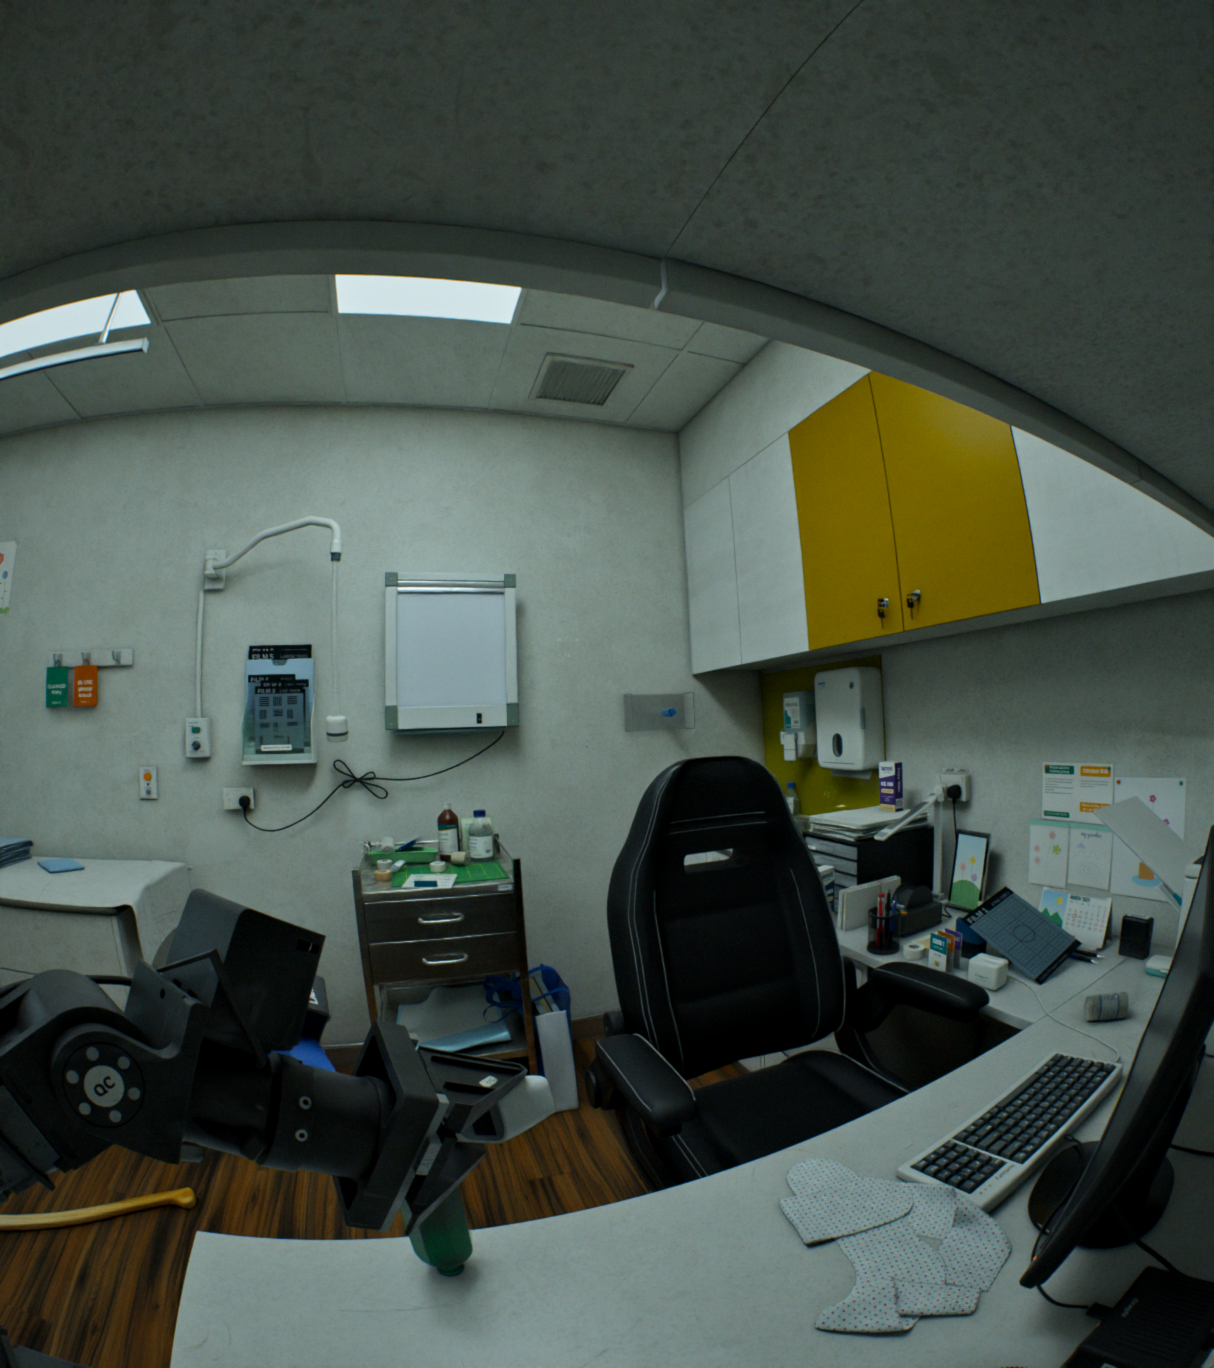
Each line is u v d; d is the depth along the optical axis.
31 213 0.104
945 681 1.697
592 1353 0.338
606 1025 1.064
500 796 2.255
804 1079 1.082
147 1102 0.151
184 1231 0.873
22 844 1.401
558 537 2.391
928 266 0.237
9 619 1.572
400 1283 0.409
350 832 2.052
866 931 1.465
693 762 1.251
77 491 1.695
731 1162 0.834
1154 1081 0.247
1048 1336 0.226
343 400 2.068
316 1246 0.438
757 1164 0.631
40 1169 0.098
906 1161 0.584
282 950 0.233
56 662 1.623
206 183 0.148
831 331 0.281
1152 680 1.070
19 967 1.089
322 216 0.191
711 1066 1.121
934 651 1.735
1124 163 0.126
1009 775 1.473
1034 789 1.393
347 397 2.061
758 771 1.270
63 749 1.659
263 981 0.222
